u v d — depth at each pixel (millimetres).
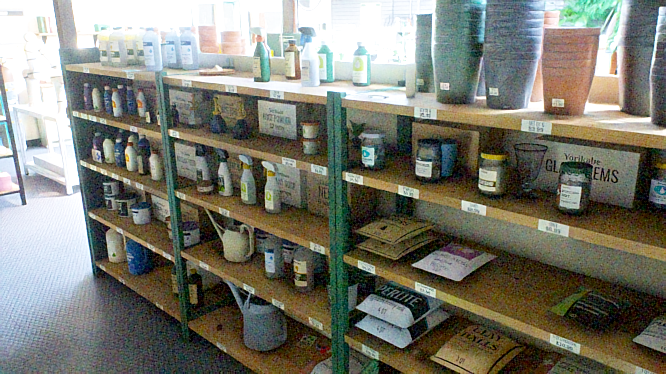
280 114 2537
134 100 3424
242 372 2879
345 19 11705
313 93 2033
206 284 3475
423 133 1999
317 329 3005
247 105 2743
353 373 2451
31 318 3443
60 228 4933
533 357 2014
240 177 2872
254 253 2943
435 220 2284
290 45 4747
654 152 1605
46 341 3193
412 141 2042
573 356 1984
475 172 1881
